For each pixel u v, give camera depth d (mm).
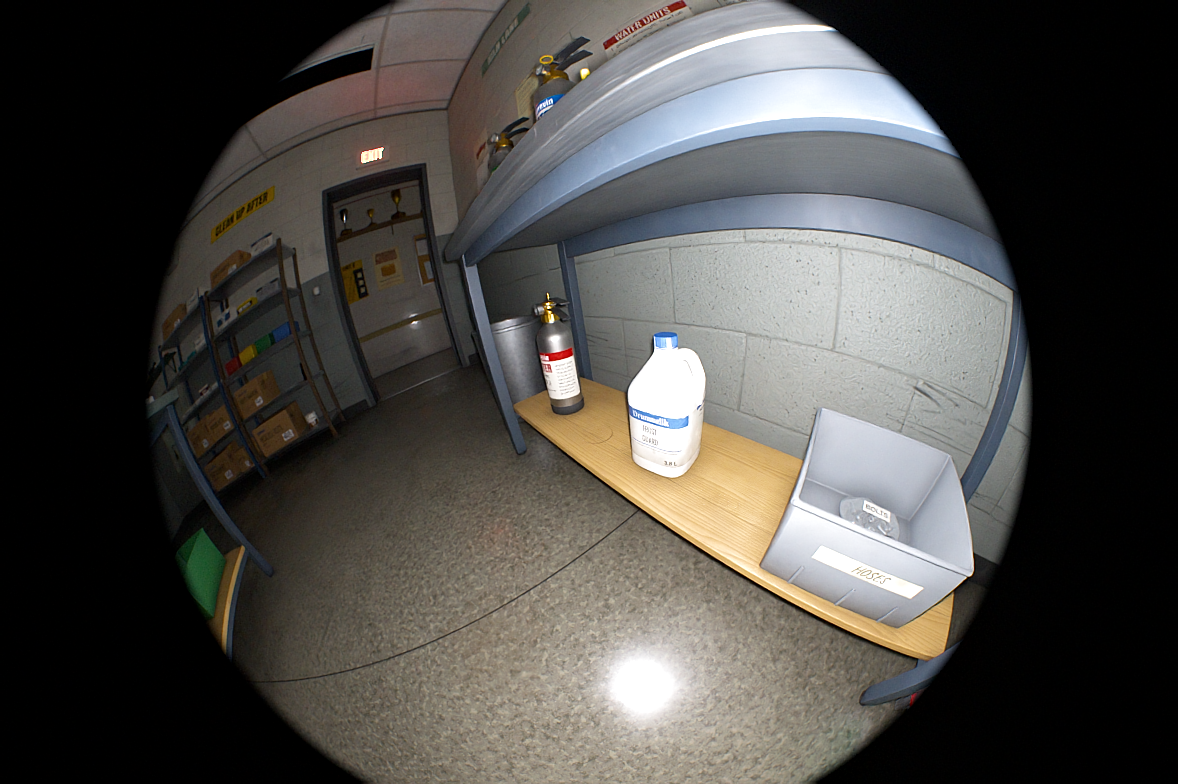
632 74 82
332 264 1281
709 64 55
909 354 231
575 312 967
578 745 169
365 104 587
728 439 586
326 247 1182
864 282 271
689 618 385
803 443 505
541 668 325
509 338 1027
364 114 701
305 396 1404
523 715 226
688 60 56
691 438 479
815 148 116
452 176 1660
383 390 2296
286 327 978
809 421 477
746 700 187
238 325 653
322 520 666
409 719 151
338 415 1665
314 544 543
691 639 343
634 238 614
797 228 312
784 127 74
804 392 469
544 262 1097
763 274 448
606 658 339
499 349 1041
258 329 915
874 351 301
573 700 260
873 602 125
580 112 130
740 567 307
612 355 991
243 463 777
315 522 648
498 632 398
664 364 449
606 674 308
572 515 700
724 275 525
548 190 267
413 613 413
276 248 706
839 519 174
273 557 402
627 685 281
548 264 1080
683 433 456
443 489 851
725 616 365
